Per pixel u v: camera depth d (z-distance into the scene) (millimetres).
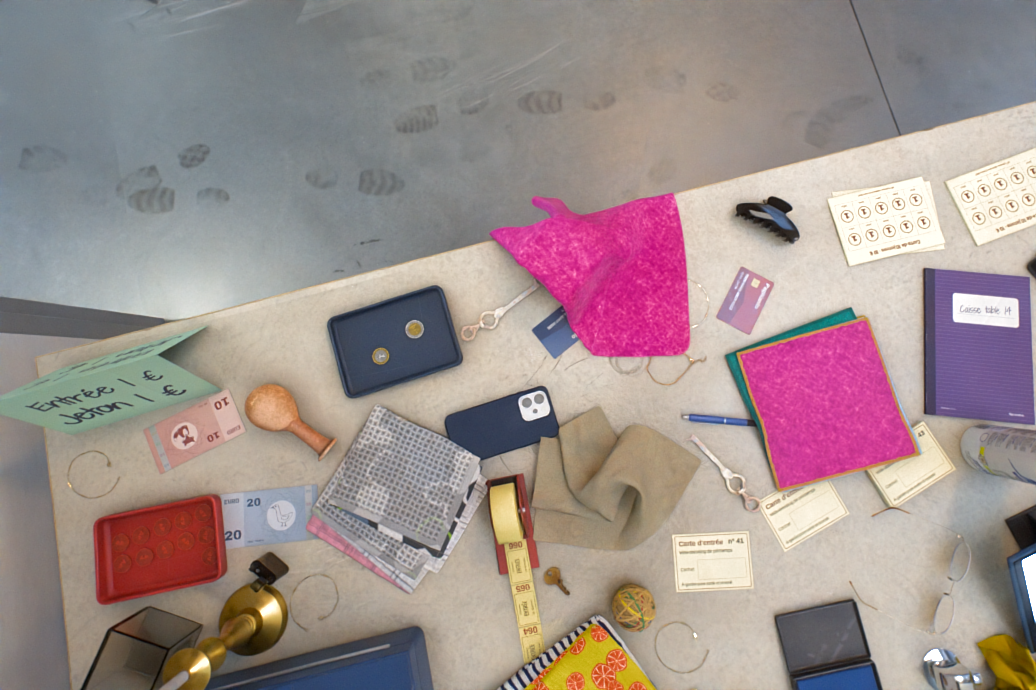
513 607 877
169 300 1692
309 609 878
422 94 1785
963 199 967
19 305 1229
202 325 941
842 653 865
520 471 907
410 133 1766
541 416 910
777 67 1796
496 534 819
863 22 1818
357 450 897
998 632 872
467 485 885
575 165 1750
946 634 871
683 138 1762
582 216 961
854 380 916
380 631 873
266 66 1800
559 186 1741
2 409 807
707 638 871
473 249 959
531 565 881
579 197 1735
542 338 936
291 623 875
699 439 913
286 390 899
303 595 881
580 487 877
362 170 1749
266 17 1824
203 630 874
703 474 906
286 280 1700
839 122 1769
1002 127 989
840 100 1780
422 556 876
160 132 1768
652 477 895
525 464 908
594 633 840
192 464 909
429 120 1772
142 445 914
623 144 1760
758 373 918
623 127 1768
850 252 955
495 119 1772
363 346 932
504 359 932
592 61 1800
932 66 1796
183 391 897
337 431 916
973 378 921
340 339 934
